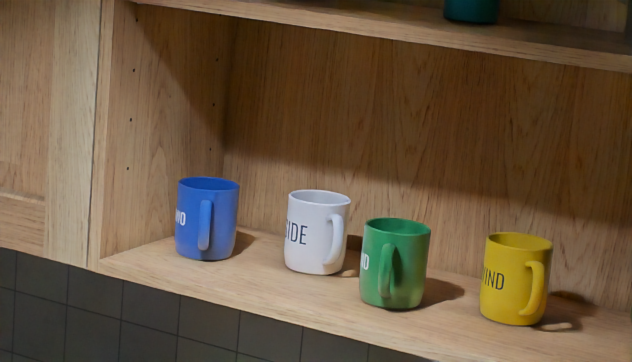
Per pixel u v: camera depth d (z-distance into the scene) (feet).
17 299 7.091
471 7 5.041
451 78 5.649
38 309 7.032
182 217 5.576
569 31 5.086
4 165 5.655
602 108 5.359
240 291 5.220
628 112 5.312
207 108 6.035
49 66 5.488
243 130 6.174
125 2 5.325
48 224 5.576
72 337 6.949
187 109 5.884
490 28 4.891
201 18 5.856
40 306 7.022
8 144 5.622
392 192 5.857
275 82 6.057
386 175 5.859
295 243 5.521
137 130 5.561
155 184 5.757
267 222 6.184
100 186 5.418
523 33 4.813
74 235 5.518
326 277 5.523
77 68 5.388
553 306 5.414
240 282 5.340
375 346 6.104
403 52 5.737
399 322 5.020
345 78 5.886
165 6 5.586
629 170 5.343
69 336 6.957
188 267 5.481
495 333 4.996
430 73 5.691
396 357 6.061
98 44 5.326
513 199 5.594
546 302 5.162
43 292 6.999
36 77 5.516
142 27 5.462
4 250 7.085
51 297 6.978
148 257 5.571
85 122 5.408
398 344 4.874
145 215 5.729
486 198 5.651
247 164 6.190
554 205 5.513
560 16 5.387
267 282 5.374
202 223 5.425
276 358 6.369
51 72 5.459
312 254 5.498
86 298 6.867
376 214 5.910
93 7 5.307
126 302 6.748
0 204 5.686
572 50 4.451
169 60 5.685
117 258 5.514
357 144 5.905
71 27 5.373
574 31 5.107
